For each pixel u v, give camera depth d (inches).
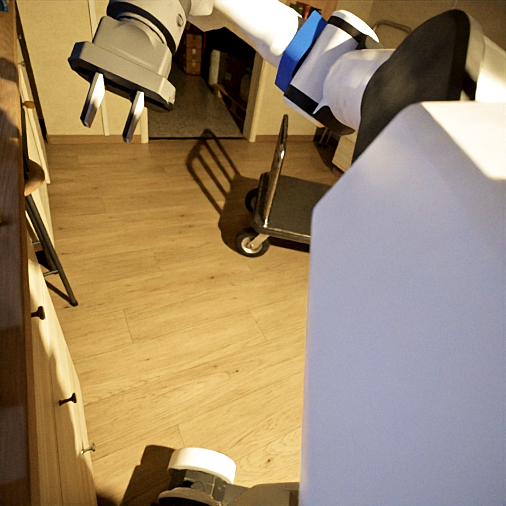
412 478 2.10
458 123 4.73
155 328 56.00
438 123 4.78
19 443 10.19
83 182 83.97
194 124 128.64
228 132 129.54
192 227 79.06
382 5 110.75
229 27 17.94
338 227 4.89
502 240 2.68
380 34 113.43
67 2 77.57
